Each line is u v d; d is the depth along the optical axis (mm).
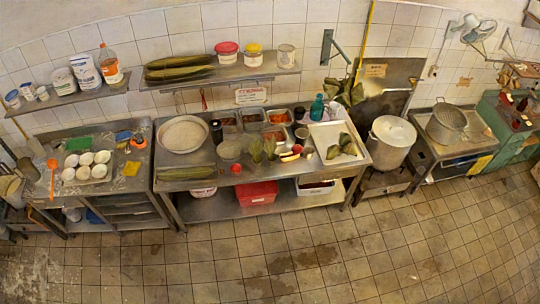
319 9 1652
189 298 2073
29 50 1434
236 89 2076
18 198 1928
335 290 2120
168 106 2093
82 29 1452
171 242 2405
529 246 2152
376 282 2143
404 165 2559
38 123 1934
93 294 2009
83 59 1463
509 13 1697
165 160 1983
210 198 2464
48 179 1825
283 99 2228
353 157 1999
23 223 1991
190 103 2109
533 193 2602
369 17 1706
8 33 1276
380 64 2066
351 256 2318
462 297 1938
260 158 1903
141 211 2104
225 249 2378
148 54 1715
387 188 2447
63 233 2379
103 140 2080
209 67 1668
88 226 2294
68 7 1306
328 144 2076
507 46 2008
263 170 1932
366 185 2426
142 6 1443
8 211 2081
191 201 2442
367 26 1765
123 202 1974
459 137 2369
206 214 2363
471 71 2238
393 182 2439
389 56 2019
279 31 1750
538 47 2024
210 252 2356
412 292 2047
